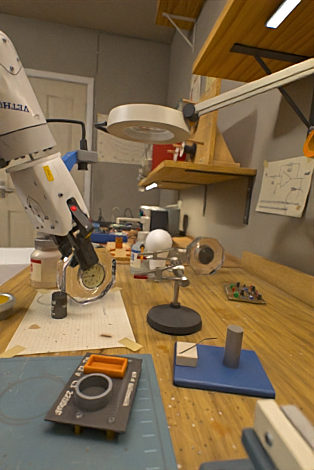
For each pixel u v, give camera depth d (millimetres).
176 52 2045
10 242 2392
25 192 346
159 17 1510
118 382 225
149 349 307
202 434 197
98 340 317
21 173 326
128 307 424
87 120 2304
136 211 2506
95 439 183
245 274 698
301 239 559
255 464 128
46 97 2240
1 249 1643
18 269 1349
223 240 967
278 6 380
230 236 909
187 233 1465
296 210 571
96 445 179
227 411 221
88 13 2024
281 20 399
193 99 1474
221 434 198
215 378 251
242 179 842
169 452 178
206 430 201
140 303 445
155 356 293
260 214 725
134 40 2270
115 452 175
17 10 2047
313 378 274
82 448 176
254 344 335
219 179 935
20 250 1653
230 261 857
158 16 1502
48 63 2199
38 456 169
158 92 2366
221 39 473
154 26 2118
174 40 2155
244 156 836
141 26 2130
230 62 545
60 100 2266
